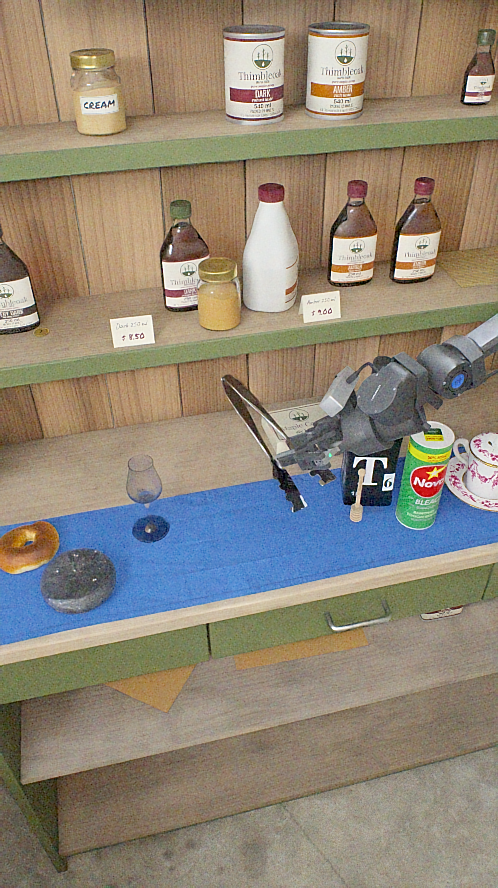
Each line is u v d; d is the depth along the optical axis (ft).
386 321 3.466
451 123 3.018
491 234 4.110
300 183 3.626
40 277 3.614
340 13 3.144
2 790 5.410
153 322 3.486
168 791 5.064
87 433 4.301
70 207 3.420
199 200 3.555
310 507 3.745
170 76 3.147
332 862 4.970
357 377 3.093
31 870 4.949
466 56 3.403
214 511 3.733
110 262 3.654
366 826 5.164
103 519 3.697
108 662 3.410
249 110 2.997
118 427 4.346
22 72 2.993
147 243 3.637
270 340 3.372
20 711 4.336
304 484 3.893
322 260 3.952
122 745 4.170
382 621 3.531
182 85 3.184
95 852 5.044
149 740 4.193
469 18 3.290
